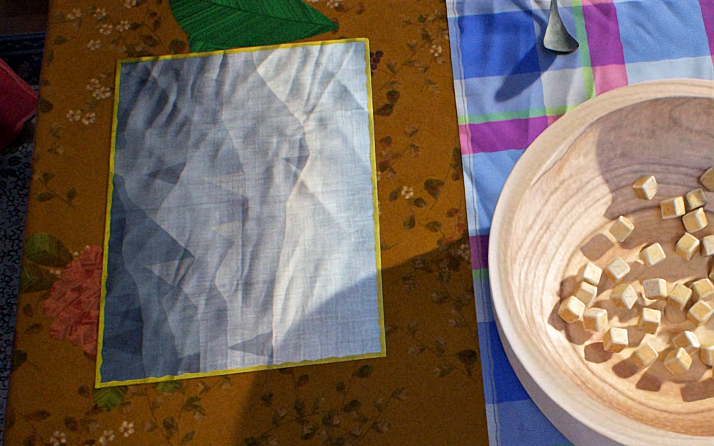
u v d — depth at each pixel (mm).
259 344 604
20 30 1644
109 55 690
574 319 528
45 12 1659
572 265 556
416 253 629
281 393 592
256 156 656
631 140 559
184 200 643
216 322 609
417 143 662
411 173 653
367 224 637
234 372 596
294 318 610
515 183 508
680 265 566
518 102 674
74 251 629
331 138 662
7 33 1641
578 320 543
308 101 674
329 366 599
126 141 661
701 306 537
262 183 648
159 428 583
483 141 662
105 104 674
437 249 631
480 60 688
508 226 498
